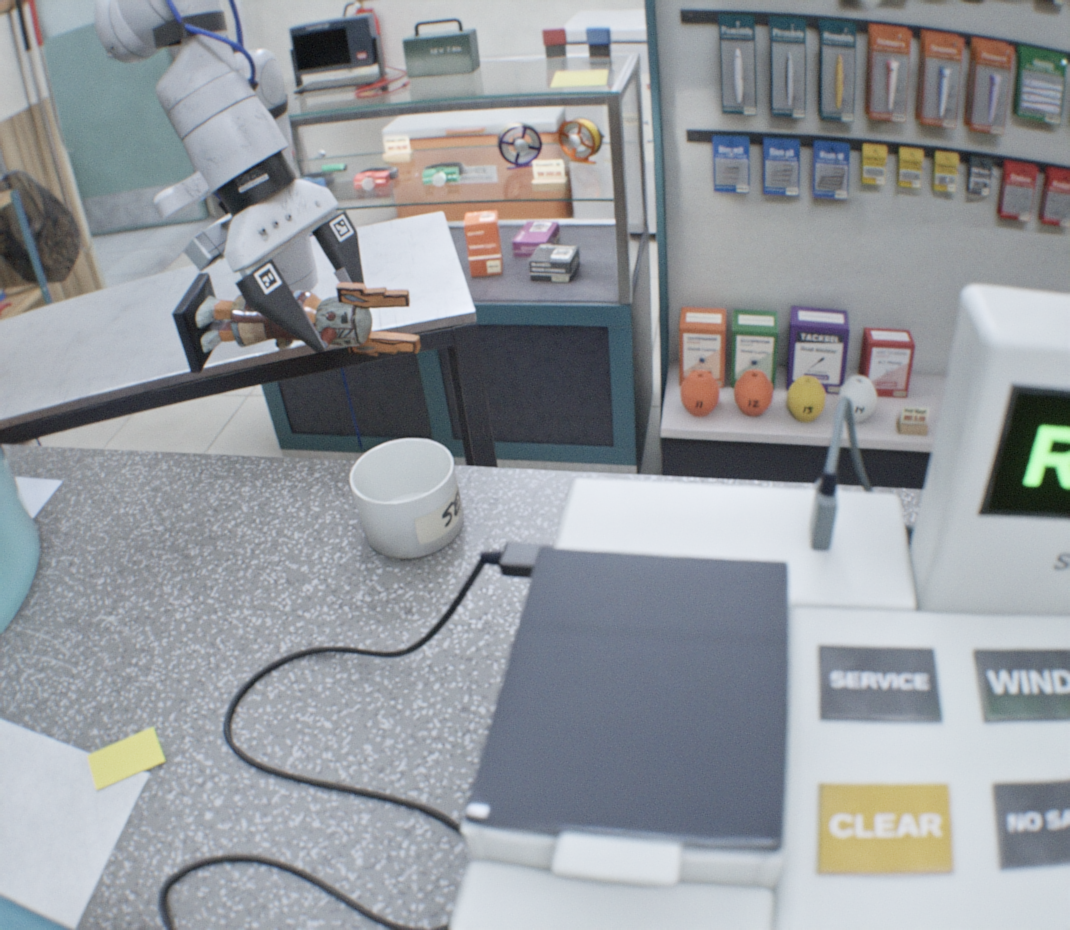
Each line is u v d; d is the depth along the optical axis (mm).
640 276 1897
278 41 3462
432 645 519
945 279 1730
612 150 1529
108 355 1022
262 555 597
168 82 568
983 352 242
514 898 236
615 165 1547
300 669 511
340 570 578
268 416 2475
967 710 267
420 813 425
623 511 370
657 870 217
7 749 464
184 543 615
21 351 1082
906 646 294
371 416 2049
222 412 2525
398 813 426
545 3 3174
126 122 3720
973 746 255
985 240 1645
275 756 460
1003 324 238
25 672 519
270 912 380
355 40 1678
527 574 378
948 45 1340
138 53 570
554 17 3208
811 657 297
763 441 1779
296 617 546
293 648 525
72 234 2684
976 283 1714
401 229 1222
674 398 1895
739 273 1847
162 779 448
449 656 511
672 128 1670
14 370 1036
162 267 3593
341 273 698
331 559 588
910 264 1731
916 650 289
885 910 215
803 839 240
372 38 1681
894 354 1757
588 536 360
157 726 480
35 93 2550
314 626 539
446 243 1159
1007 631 291
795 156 1611
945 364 1860
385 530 566
